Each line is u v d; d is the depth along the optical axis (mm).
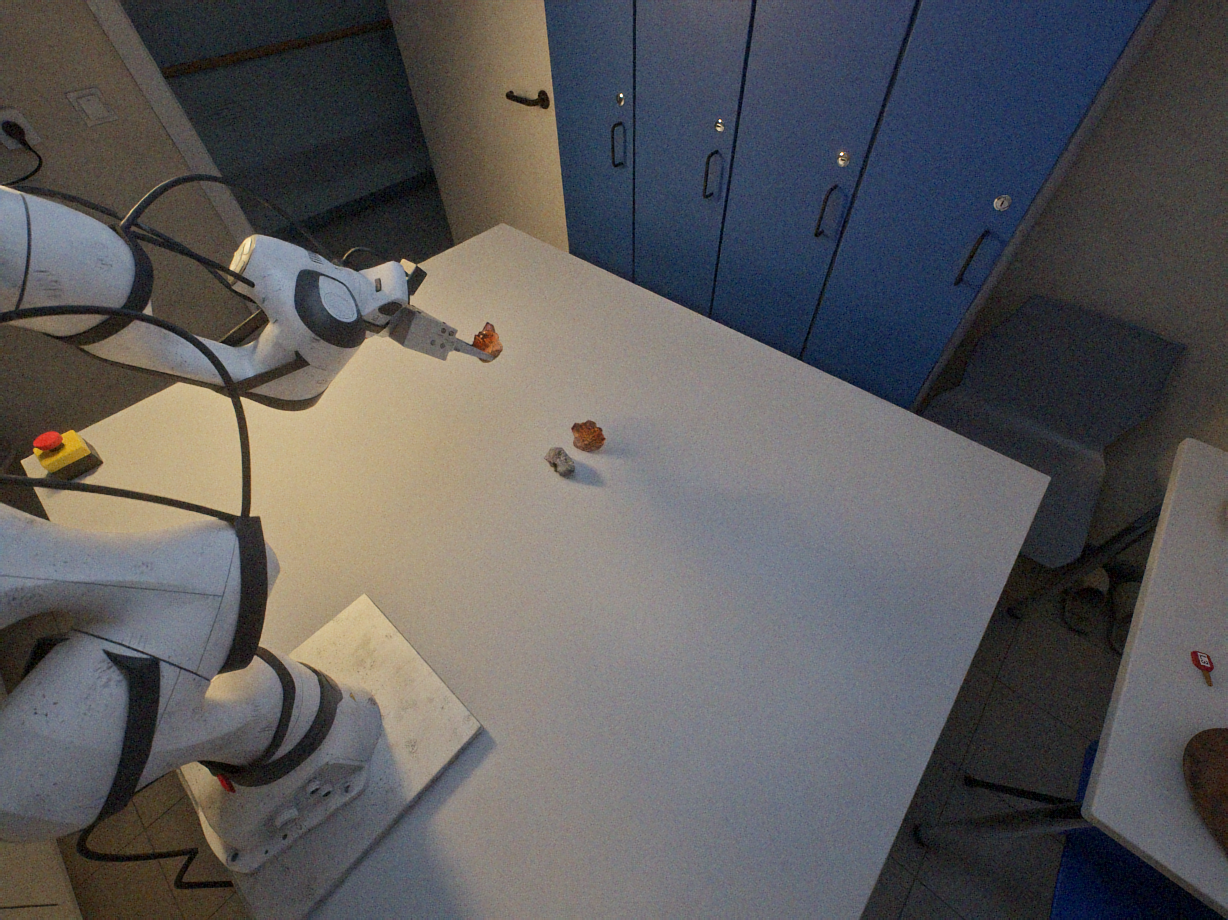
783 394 1119
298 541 907
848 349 1270
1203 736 723
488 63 1733
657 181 1350
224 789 577
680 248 1433
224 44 2540
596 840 630
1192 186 1067
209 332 1989
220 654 443
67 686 368
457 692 742
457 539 904
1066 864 850
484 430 1068
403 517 935
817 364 1358
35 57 1361
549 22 1282
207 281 1900
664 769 677
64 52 1393
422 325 766
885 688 735
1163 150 1064
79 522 942
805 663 759
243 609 453
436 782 672
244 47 2600
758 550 879
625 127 1317
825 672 750
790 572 852
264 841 613
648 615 810
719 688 739
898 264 1072
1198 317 1179
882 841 624
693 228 1363
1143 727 748
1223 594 873
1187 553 923
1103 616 1592
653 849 624
